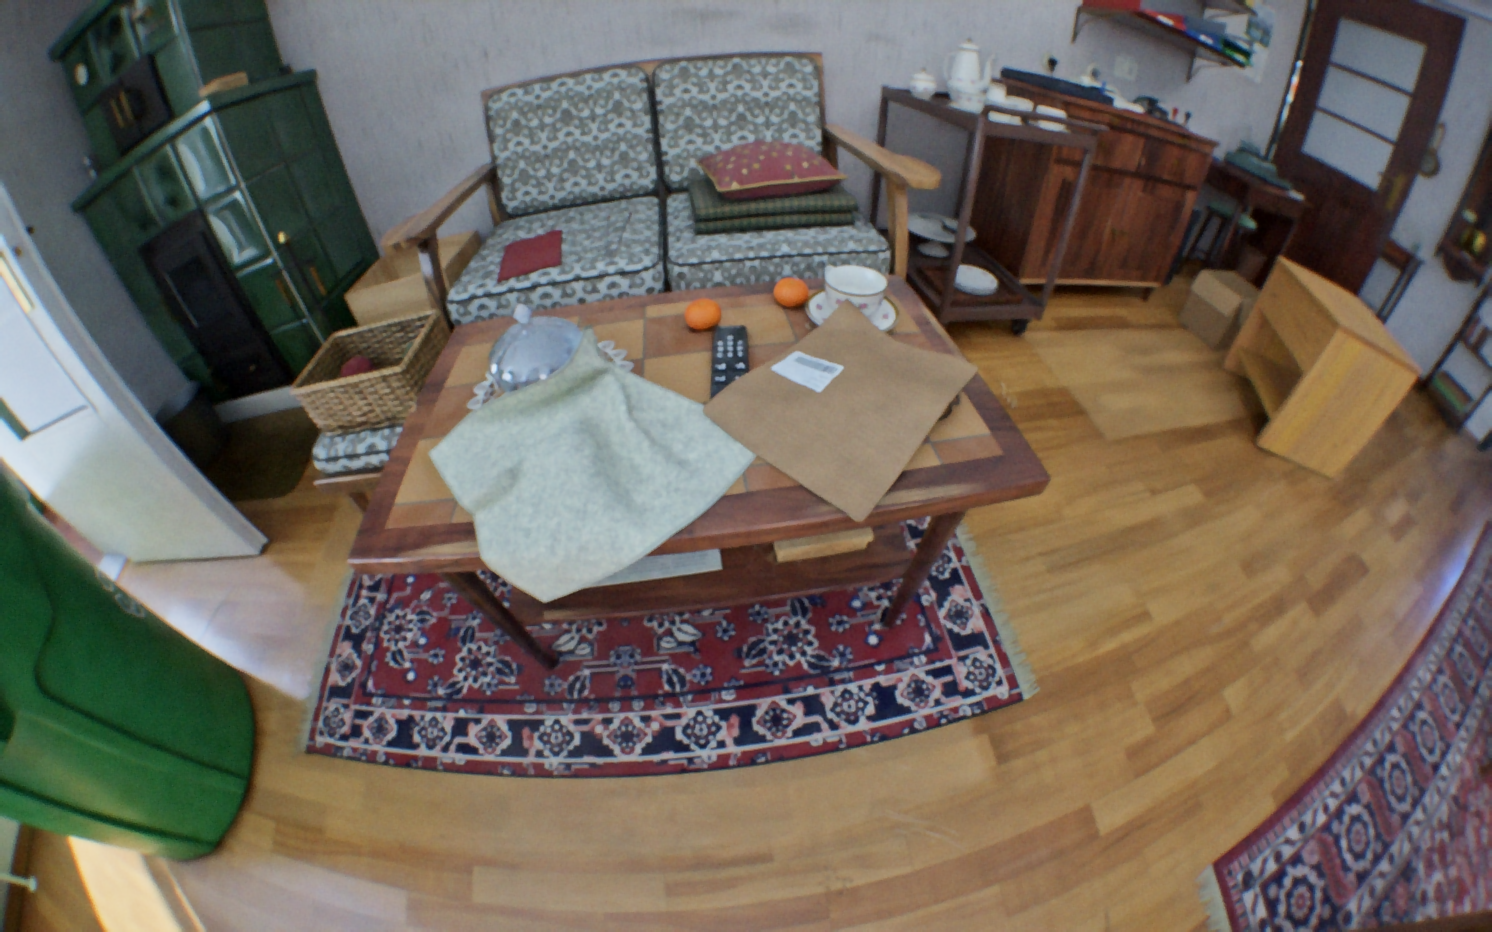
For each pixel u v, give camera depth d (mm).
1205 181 1557
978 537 981
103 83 507
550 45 1255
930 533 616
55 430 520
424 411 599
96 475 653
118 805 275
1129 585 845
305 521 1080
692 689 792
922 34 1326
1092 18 1208
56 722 215
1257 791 460
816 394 540
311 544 1024
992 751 665
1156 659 716
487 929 478
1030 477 469
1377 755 361
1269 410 1039
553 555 439
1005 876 509
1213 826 452
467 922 482
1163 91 1390
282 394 1417
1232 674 644
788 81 1297
